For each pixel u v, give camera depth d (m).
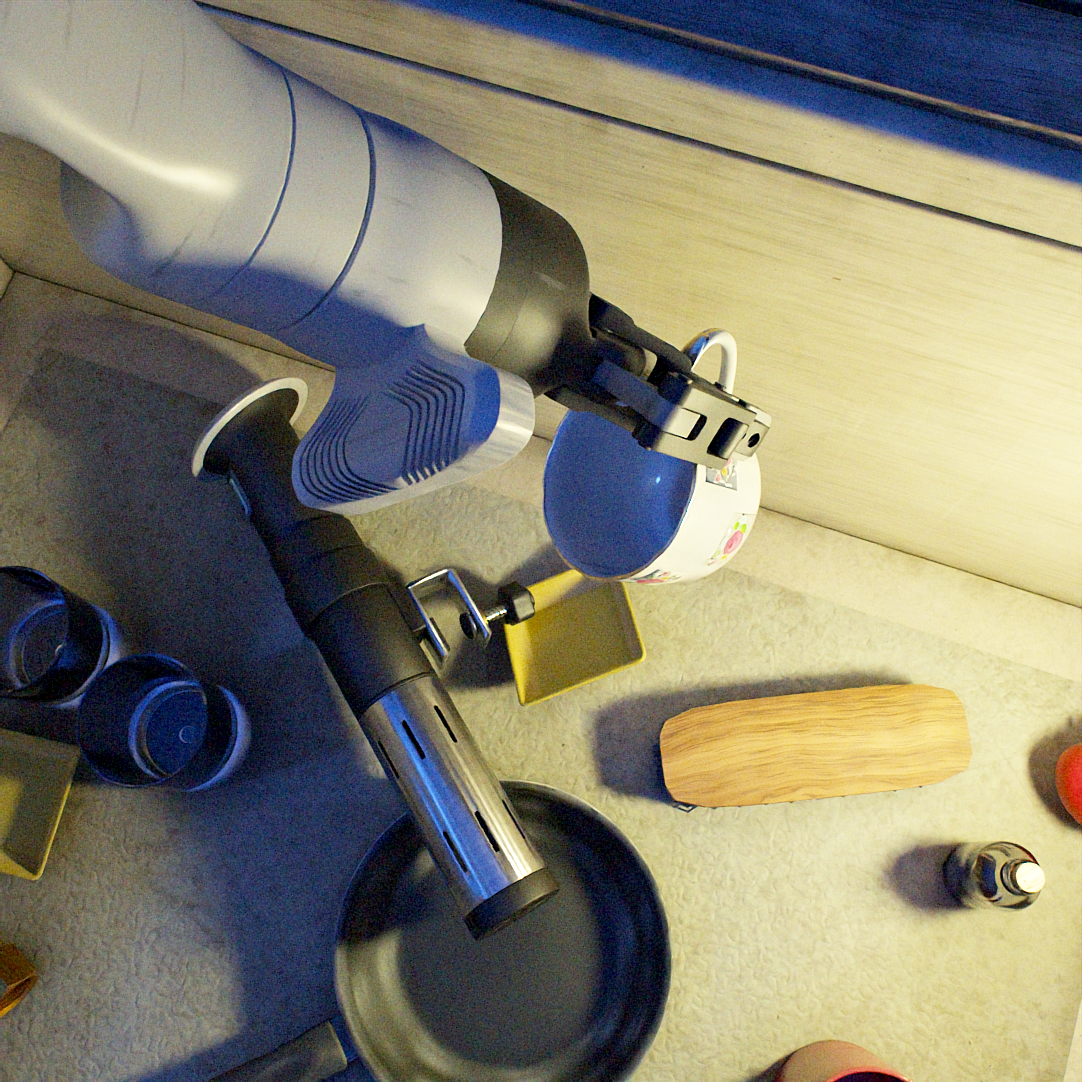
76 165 0.251
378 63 0.459
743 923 0.724
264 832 0.751
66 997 0.730
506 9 0.416
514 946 0.724
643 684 0.764
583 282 0.377
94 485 0.816
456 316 0.343
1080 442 0.556
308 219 0.301
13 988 0.729
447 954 0.725
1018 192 0.402
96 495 0.814
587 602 0.764
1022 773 0.740
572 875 0.734
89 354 0.843
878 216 0.442
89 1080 0.717
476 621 0.737
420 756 0.723
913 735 0.707
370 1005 0.706
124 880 0.747
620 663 0.730
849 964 0.715
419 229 0.324
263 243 0.297
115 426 0.827
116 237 0.286
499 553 0.791
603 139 0.456
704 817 0.741
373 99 0.485
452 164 0.341
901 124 0.398
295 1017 0.721
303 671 0.776
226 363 0.837
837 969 0.715
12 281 0.861
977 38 0.395
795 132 0.413
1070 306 0.455
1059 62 0.392
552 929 0.726
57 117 0.239
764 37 0.399
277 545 0.724
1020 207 0.409
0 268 0.847
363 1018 0.696
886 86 0.393
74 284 0.847
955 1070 0.698
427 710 0.680
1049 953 0.712
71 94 0.240
